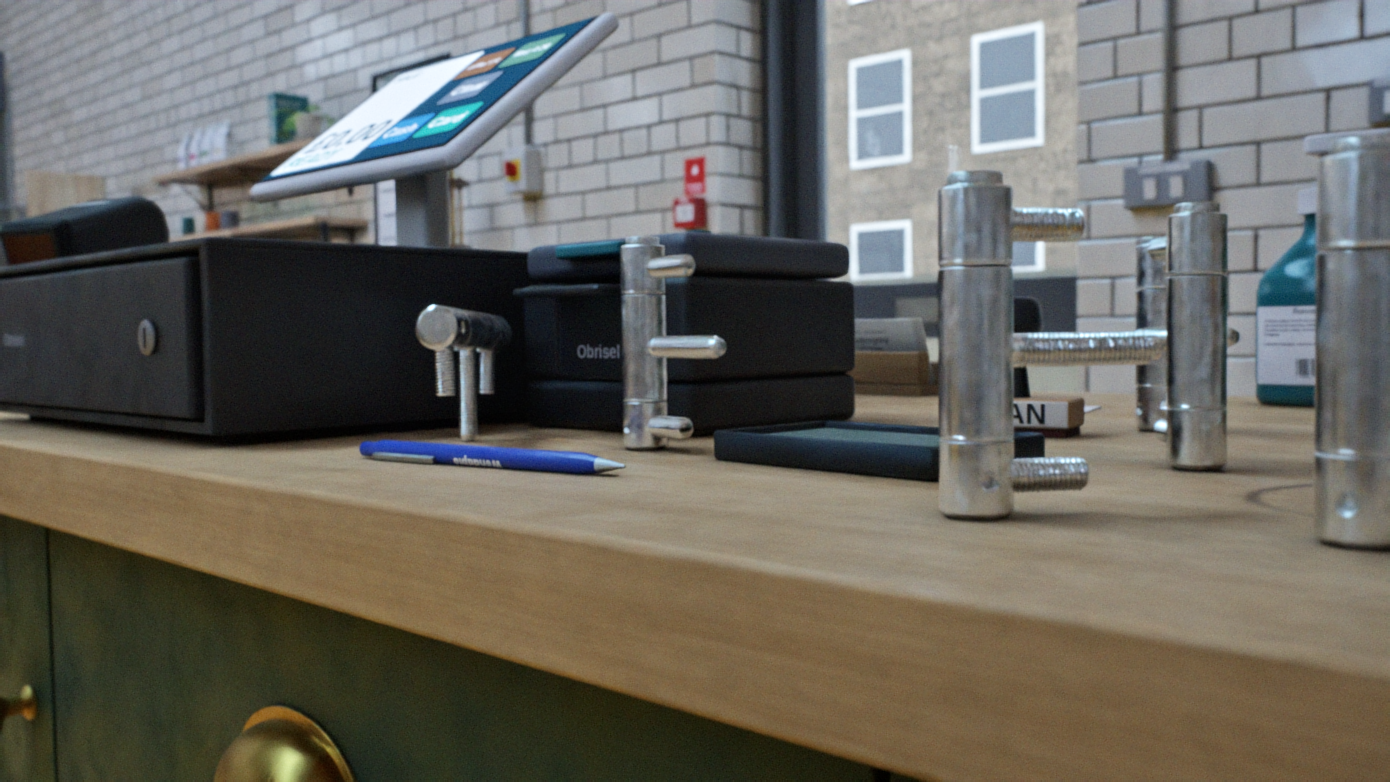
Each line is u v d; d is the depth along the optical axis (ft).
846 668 0.826
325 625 1.511
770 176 11.775
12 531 2.331
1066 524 1.023
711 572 0.910
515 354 2.256
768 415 2.031
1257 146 8.019
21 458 1.984
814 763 0.974
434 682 1.348
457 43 14.137
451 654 1.322
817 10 11.722
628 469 1.482
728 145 11.485
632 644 0.975
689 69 11.574
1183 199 8.262
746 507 1.150
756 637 0.882
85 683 2.095
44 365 2.281
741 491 1.264
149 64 20.118
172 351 1.882
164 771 1.876
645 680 0.966
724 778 1.044
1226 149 8.157
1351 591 0.754
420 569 1.183
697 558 0.922
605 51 12.381
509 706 1.253
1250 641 0.644
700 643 0.922
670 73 11.751
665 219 11.883
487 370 2.002
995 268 1.033
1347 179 0.877
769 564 0.877
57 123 23.144
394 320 2.063
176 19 19.331
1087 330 8.898
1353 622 0.676
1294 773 0.627
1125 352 1.078
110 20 21.170
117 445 1.929
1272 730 0.634
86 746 2.104
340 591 1.291
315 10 16.335
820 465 1.428
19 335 2.371
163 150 19.879
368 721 1.449
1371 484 0.877
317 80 16.376
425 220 2.672
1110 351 1.075
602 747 1.154
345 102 15.904
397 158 2.424
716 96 11.347
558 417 2.115
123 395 2.024
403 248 2.075
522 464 1.480
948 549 0.917
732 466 1.497
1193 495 1.184
